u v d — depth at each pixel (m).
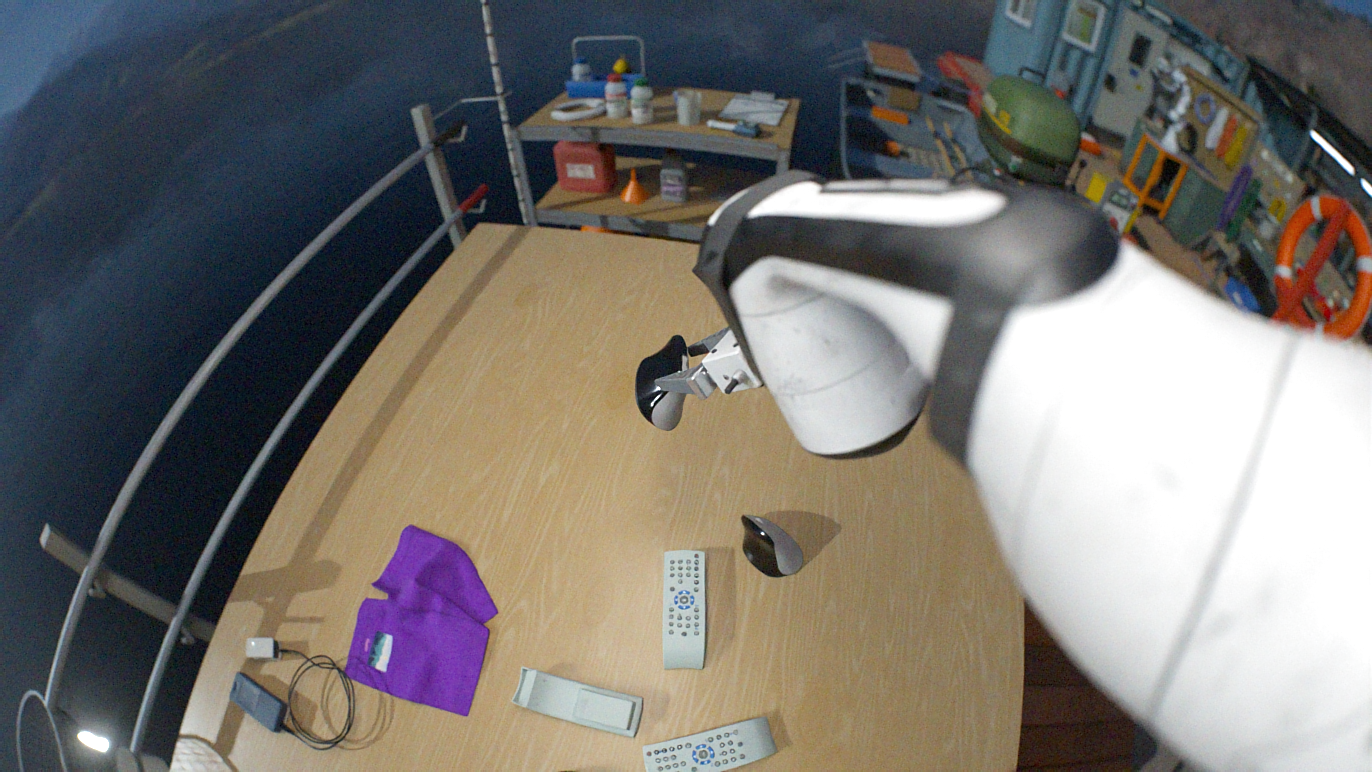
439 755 0.501
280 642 0.570
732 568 0.680
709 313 1.001
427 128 1.194
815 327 0.256
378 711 0.529
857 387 0.264
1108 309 0.086
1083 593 0.082
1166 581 0.059
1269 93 2.371
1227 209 2.418
